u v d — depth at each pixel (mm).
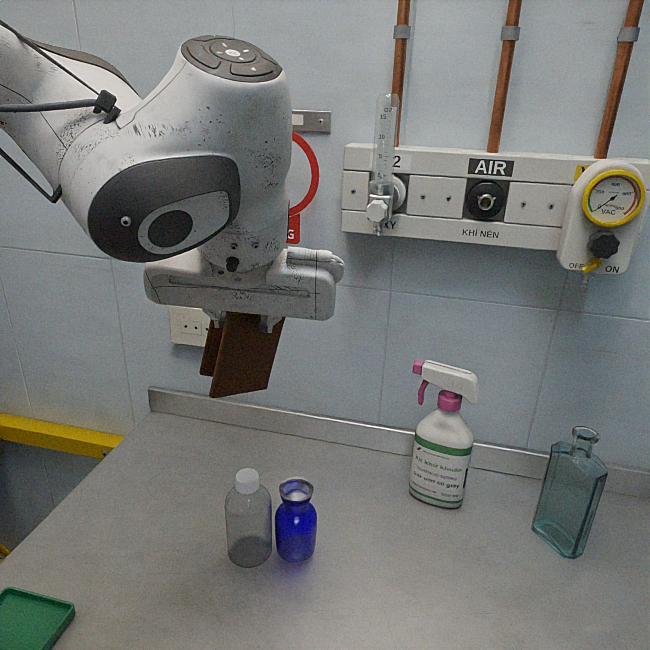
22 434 1115
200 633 620
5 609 637
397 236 744
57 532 751
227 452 925
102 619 633
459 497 805
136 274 935
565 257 626
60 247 952
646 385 792
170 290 546
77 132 349
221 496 827
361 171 722
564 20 640
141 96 805
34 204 929
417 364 762
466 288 801
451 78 694
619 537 774
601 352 789
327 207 803
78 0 771
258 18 722
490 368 842
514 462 883
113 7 763
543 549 750
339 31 704
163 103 344
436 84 701
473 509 817
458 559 729
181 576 691
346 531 769
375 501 827
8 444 1201
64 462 1179
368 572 705
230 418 994
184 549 731
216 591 672
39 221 940
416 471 814
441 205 712
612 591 690
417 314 836
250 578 691
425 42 685
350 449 943
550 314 785
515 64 670
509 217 697
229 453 923
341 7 692
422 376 760
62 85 370
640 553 748
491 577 704
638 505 836
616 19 628
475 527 784
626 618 655
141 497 819
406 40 657
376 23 690
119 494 824
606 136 641
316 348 905
